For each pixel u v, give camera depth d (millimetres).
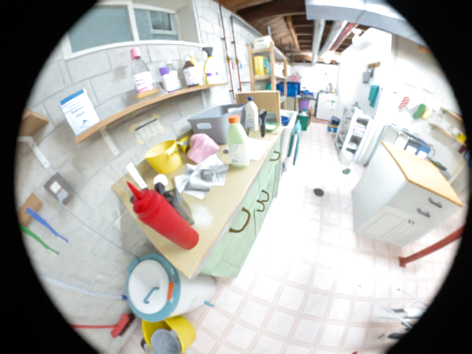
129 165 337
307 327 410
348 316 364
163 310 265
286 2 489
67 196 174
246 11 706
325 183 1421
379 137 1108
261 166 451
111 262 352
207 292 577
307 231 1013
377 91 838
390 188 520
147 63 337
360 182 1043
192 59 456
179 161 514
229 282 772
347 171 1466
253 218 677
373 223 674
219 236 275
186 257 227
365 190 892
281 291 670
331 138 2375
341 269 671
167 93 375
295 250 904
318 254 829
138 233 522
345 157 1513
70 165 196
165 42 338
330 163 1711
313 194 1326
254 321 518
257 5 610
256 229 825
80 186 243
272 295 658
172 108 564
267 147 540
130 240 474
